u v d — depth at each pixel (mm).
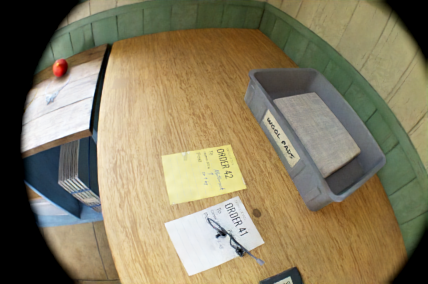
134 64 540
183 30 725
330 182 416
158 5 580
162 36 672
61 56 508
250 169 406
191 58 597
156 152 386
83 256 768
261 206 364
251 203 364
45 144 325
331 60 547
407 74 302
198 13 694
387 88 383
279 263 303
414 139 328
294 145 372
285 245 325
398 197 392
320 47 564
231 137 443
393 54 323
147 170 360
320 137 414
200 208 341
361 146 455
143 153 379
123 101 446
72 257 725
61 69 427
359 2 341
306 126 424
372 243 341
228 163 404
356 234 353
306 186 363
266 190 385
